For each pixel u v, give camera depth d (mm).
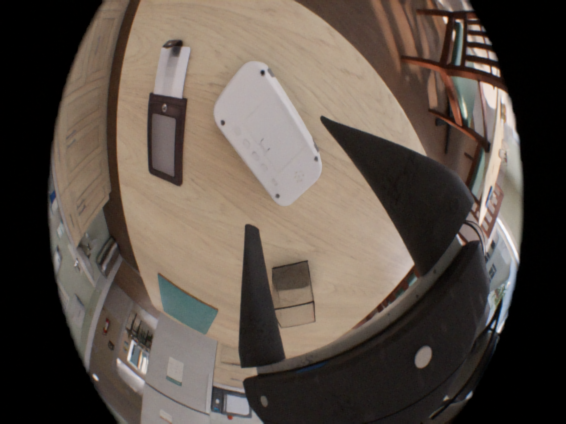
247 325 90
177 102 147
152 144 164
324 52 144
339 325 489
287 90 164
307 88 164
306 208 238
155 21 85
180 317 428
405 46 596
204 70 141
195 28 113
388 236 287
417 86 720
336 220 253
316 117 180
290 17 123
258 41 135
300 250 278
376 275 352
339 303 395
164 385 575
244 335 88
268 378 58
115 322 1389
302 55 145
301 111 176
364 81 158
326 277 325
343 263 308
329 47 140
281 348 88
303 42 138
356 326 707
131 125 146
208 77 146
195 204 223
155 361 672
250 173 208
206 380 886
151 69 120
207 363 1017
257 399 53
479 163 518
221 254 274
